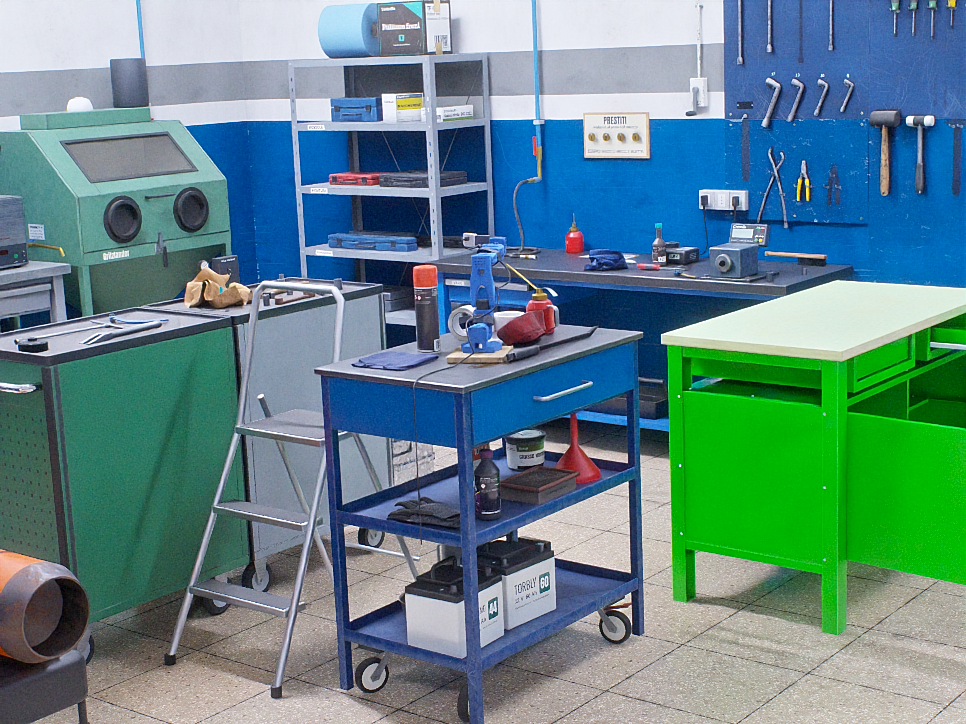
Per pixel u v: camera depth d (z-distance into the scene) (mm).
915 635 4659
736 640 4676
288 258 8481
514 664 4566
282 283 4677
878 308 5161
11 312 6765
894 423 4500
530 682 4433
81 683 4146
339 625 4364
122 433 4621
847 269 6417
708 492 4876
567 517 5947
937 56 6093
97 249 7024
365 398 4147
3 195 6872
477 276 4286
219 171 7598
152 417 4704
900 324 4869
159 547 4771
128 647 4827
